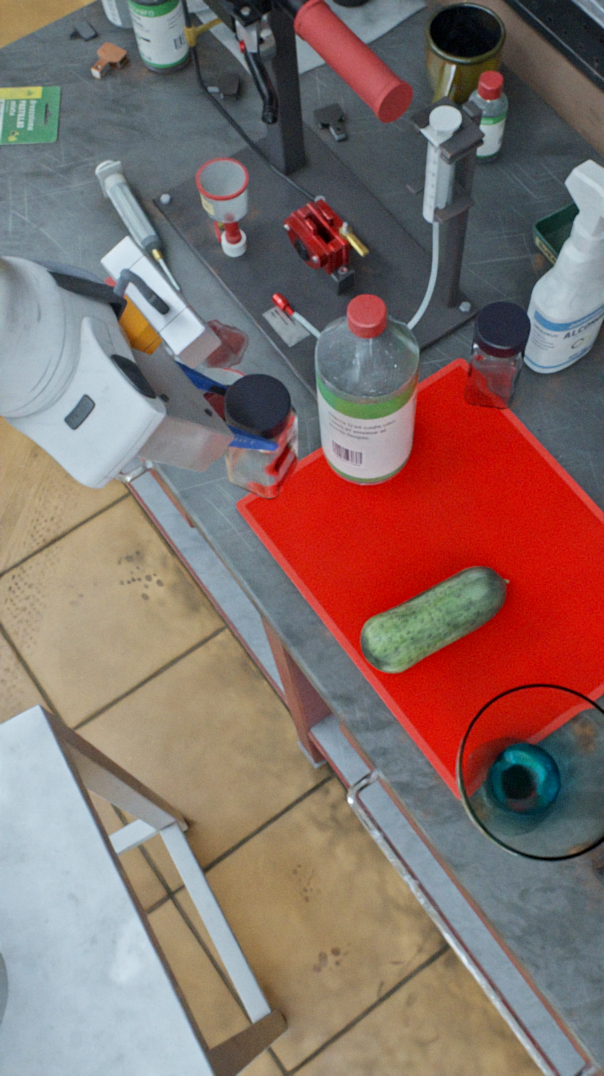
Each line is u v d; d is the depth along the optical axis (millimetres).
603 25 918
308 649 938
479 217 1122
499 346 921
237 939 1685
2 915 923
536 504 987
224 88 1180
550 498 990
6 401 554
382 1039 1628
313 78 1199
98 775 1187
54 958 909
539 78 1192
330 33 814
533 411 1031
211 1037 1630
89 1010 893
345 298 1073
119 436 563
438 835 875
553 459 1005
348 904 1705
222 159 1011
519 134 1166
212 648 1872
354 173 1146
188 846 1609
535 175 1144
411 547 971
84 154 1158
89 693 1841
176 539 1629
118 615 1897
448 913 1416
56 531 1961
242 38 829
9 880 934
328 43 815
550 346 996
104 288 589
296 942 1683
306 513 984
